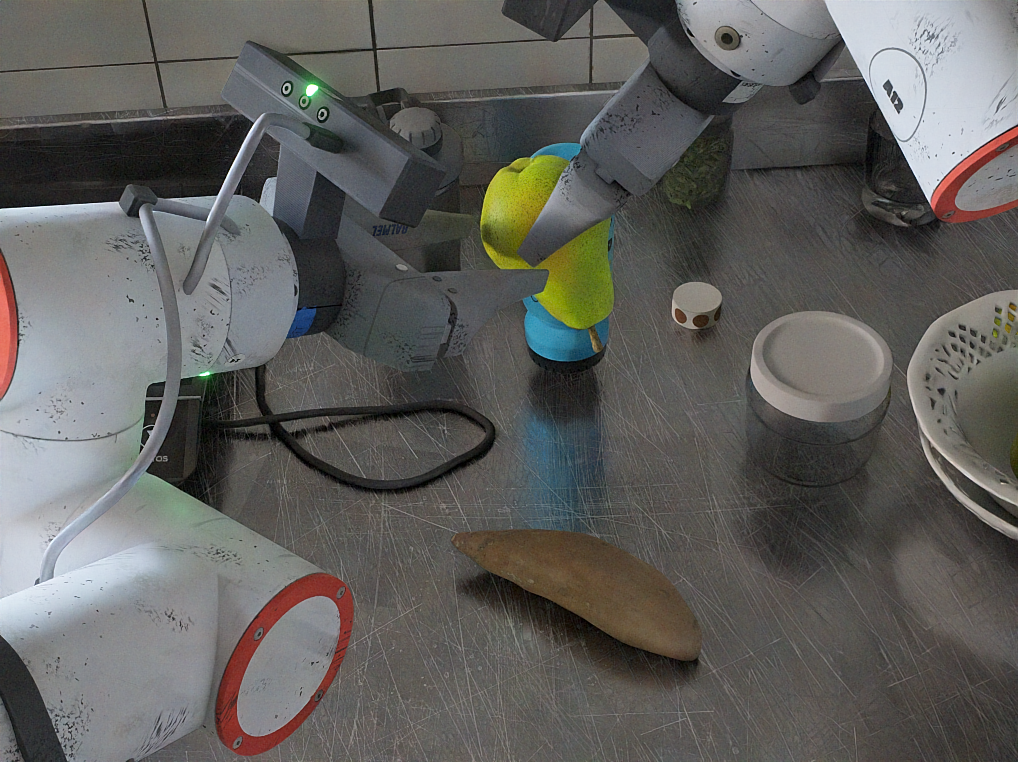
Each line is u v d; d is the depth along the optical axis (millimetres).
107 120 1417
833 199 1466
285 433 1240
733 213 1453
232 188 628
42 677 517
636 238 1428
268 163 1460
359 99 1430
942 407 1114
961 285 1367
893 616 1098
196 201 667
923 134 591
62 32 1373
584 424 1249
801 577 1126
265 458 1229
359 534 1167
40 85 1408
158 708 557
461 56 1419
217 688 579
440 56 1417
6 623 528
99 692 533
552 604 1113
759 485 1195
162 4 1362
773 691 1053
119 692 540
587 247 826
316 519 1179
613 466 1214
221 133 1433
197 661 572
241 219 666
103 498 598
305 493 1200
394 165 645
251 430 1253
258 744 614
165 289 609
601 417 1255
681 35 709
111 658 541
